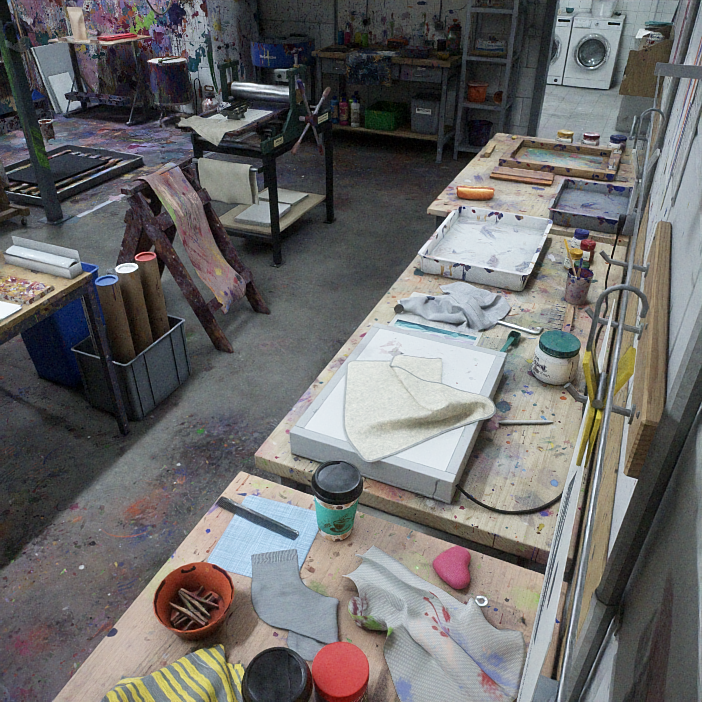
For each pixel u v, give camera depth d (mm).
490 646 915
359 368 1429
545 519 1147
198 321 3342
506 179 2682
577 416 1391
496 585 1031
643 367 638
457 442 1229
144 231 3151
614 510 759
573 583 1013
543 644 276
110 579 2015
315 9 5897
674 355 594
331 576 1045
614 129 6618
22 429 2617
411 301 1755
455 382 1391
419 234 4301
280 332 3254
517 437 1333
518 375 1518
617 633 530
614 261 900
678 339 594
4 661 1783
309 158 5710
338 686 797
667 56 2919
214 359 3049
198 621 949
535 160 2918
